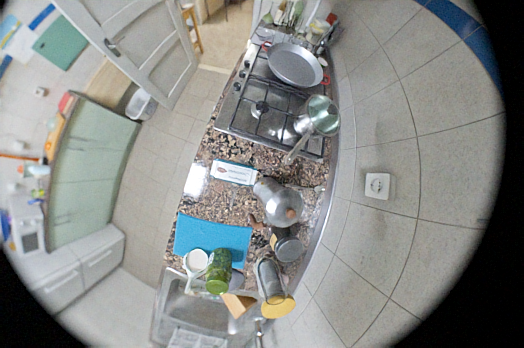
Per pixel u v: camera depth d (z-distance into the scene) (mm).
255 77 497
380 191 167
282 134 395
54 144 302
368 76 298
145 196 1052
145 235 897
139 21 518
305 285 203
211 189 362
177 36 943
